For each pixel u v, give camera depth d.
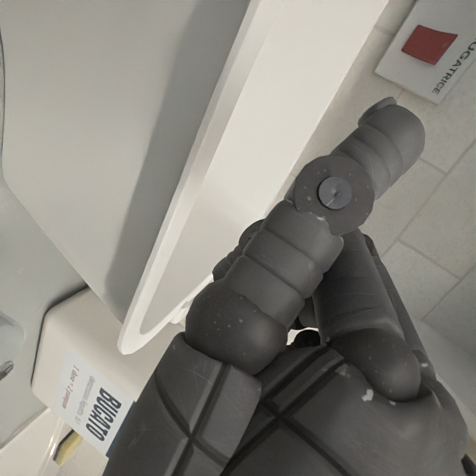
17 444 0.776
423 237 0.408
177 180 0.146
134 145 0.153
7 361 0.379
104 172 0.169
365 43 0.367
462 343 0.427
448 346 0.409
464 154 0.363
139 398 0.053
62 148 0.182
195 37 0.123
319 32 0.313
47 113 0.181
